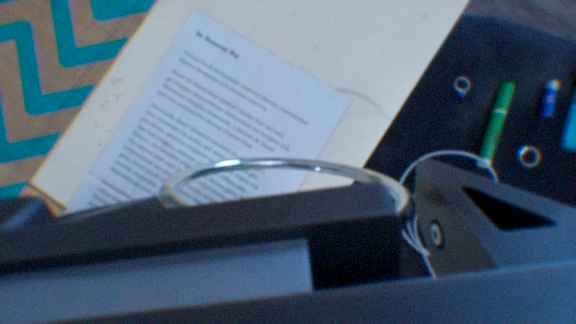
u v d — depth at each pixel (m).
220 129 0.224
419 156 0.476
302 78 0.226
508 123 0.478
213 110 0.225
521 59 0.484
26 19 0.233
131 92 0.229
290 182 0.220
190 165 0.223
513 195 0.078
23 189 0.224
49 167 0.225
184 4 0.233
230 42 0.229
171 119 0.226
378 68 0.226
